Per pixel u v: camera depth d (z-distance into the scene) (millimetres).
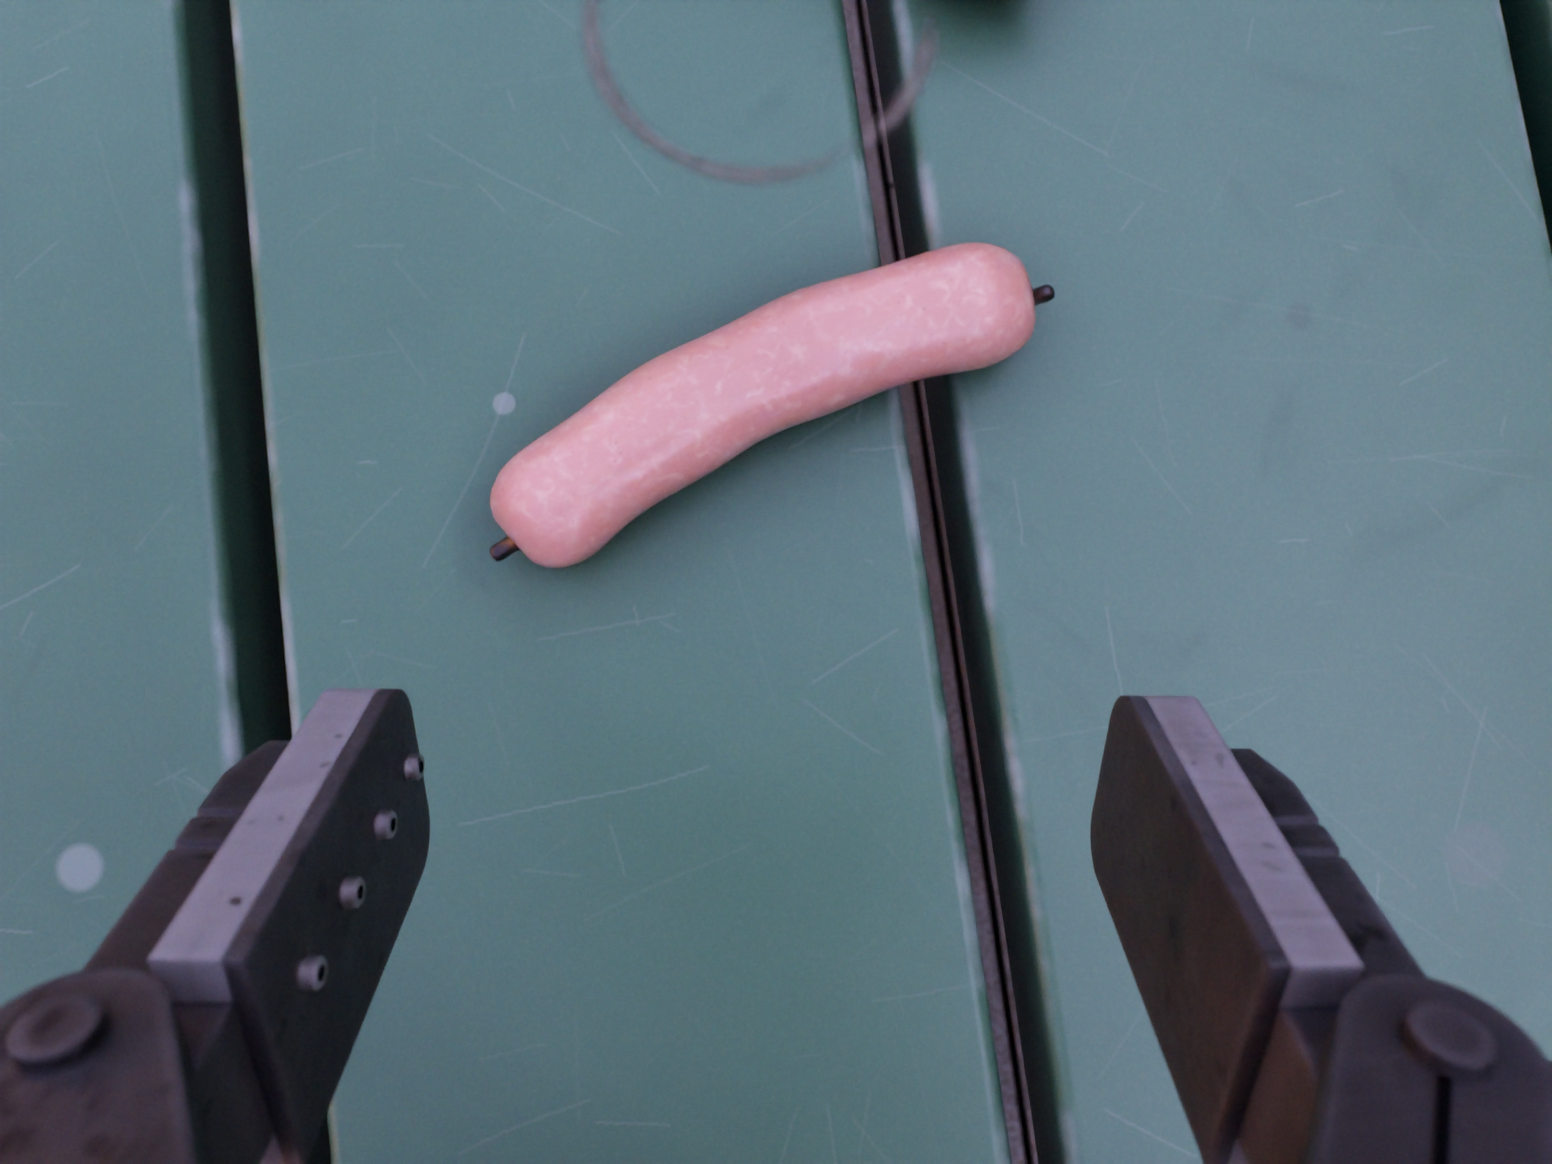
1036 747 225
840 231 236
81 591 227
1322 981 76
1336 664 227
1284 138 238
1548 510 231
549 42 240
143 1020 68
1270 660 227
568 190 236
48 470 230
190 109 241
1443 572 229
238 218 257
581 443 207
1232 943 81
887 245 983
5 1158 60
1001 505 230
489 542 229
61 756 224
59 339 233
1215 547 230
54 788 224
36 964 220
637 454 207
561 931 221
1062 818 224
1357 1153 62
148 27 240
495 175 237
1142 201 237
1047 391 233
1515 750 226
